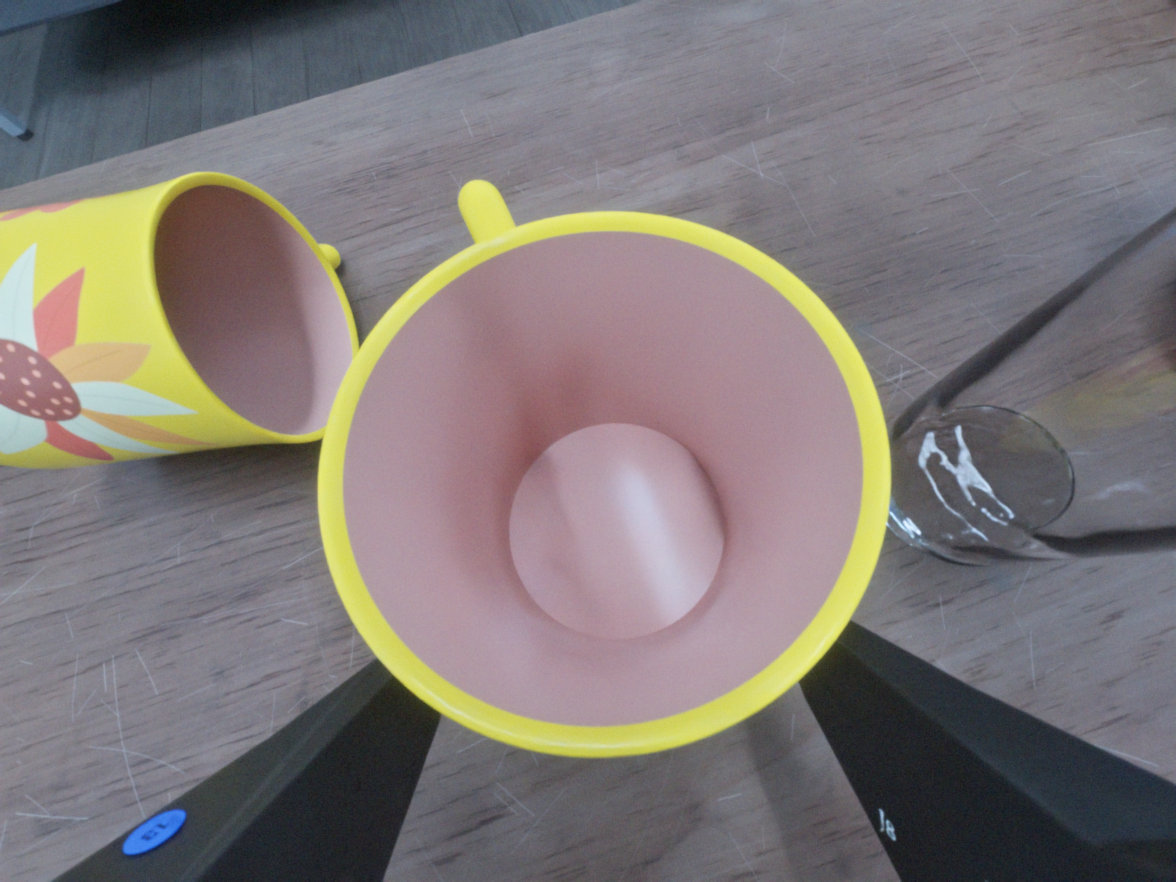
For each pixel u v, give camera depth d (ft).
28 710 0.519
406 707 0.254
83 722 0.510
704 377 0.368
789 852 0.418
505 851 0.437
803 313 0.239
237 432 0.446
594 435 0.529
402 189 0.754
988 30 0.764
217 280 0.590
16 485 0.623
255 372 0.632
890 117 0.716
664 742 0.175
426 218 0.727
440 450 0.334
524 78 0.824
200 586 0.552
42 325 0.372
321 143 0.811
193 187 0.412
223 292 0.602
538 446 0.512
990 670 0.453
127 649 0.533
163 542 0.576
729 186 0.696
